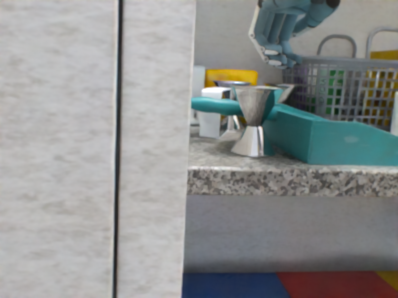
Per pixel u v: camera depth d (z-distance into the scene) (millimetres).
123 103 233
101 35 204
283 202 1015
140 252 250
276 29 510
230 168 417
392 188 443
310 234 1040
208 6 909
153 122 237
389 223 1063
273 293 841
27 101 205
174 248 253
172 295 258
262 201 1008
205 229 1002
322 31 951
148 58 230
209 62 931
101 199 219
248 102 472
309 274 931
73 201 217
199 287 850
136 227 247
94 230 222
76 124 210
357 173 435
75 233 221
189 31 231
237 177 419
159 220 248
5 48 200
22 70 202
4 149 208
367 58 729
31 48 201
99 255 224
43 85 205
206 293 828
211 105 538
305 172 427
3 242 217
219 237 1011
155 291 256
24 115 206
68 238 221
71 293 226
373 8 957
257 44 487
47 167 212
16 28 199
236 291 842
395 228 1068
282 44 525
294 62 509
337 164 454
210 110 540
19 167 211
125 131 236
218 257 1020
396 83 798
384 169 445
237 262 1029
